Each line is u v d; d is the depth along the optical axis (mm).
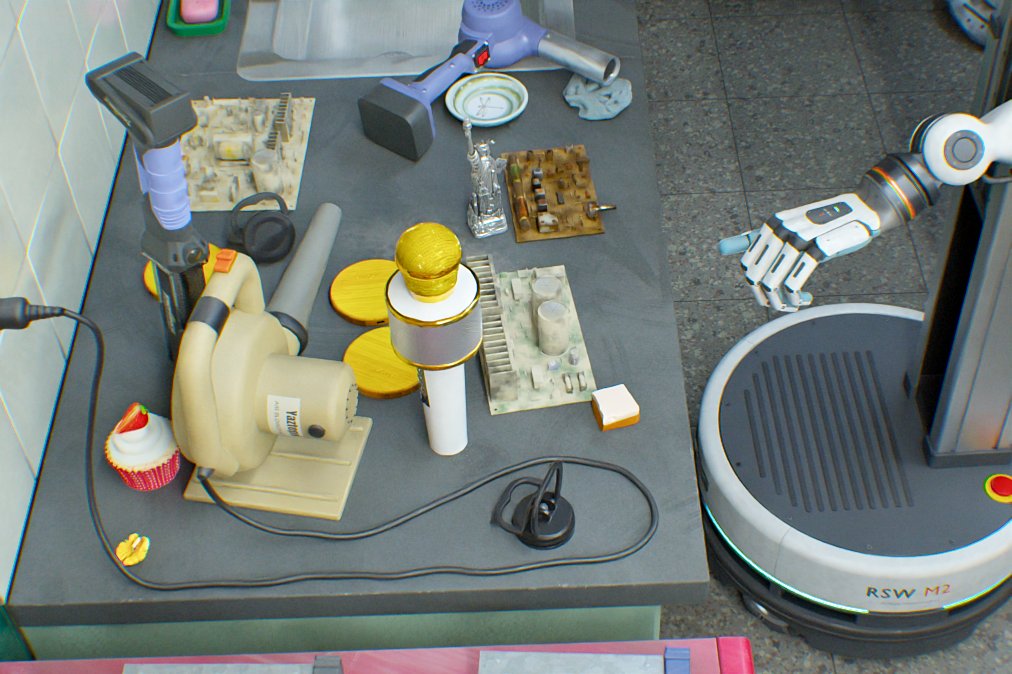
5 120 1346
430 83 1712
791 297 1382
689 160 3026
